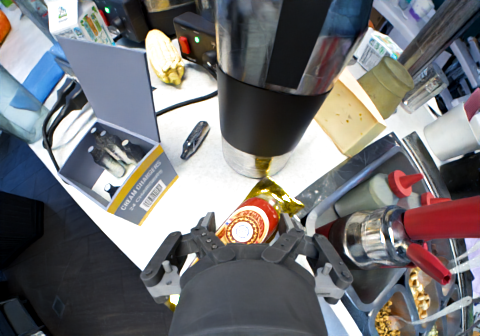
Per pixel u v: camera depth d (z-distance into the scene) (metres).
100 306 0.983
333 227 0.194
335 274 0.097
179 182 0.153
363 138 0.107
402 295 0.225
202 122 0.114
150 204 0.148
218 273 0.056
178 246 0.121
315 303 0.061
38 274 0.795
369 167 0.155
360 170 0.159
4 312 0.539
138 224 0.156
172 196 0.157
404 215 0.106
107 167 0.103
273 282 0.053
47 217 0.668
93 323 1.010
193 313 0.051
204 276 0.059
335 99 0.081
